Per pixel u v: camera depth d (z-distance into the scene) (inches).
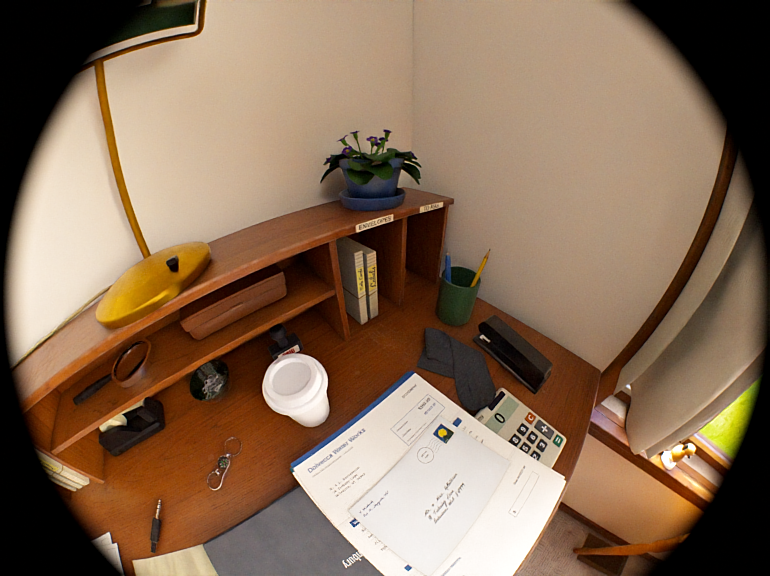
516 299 17.99
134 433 7.08
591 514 15.97
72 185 3.36
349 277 15.27
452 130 15.09
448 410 10.75
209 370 12.46
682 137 3.44
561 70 6.91
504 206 15.29
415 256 21.84
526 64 8.17
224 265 8.28
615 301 11.04
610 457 13.32
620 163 7.50
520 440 9.19
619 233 9.39
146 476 6.02
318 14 7.06
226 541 4.67
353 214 12.69
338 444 9.35
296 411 8.37
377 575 4.59
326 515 6.62
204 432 9.48
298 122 11.44
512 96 10.30
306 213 13.33
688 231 5.35
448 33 9.84
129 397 6.00
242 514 6.43
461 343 14.96
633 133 5.91
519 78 9.15
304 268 14.96
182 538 4.23
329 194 16.01
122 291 5.30
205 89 6.54
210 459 8.30
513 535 5.33
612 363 12.03
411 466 8.47
